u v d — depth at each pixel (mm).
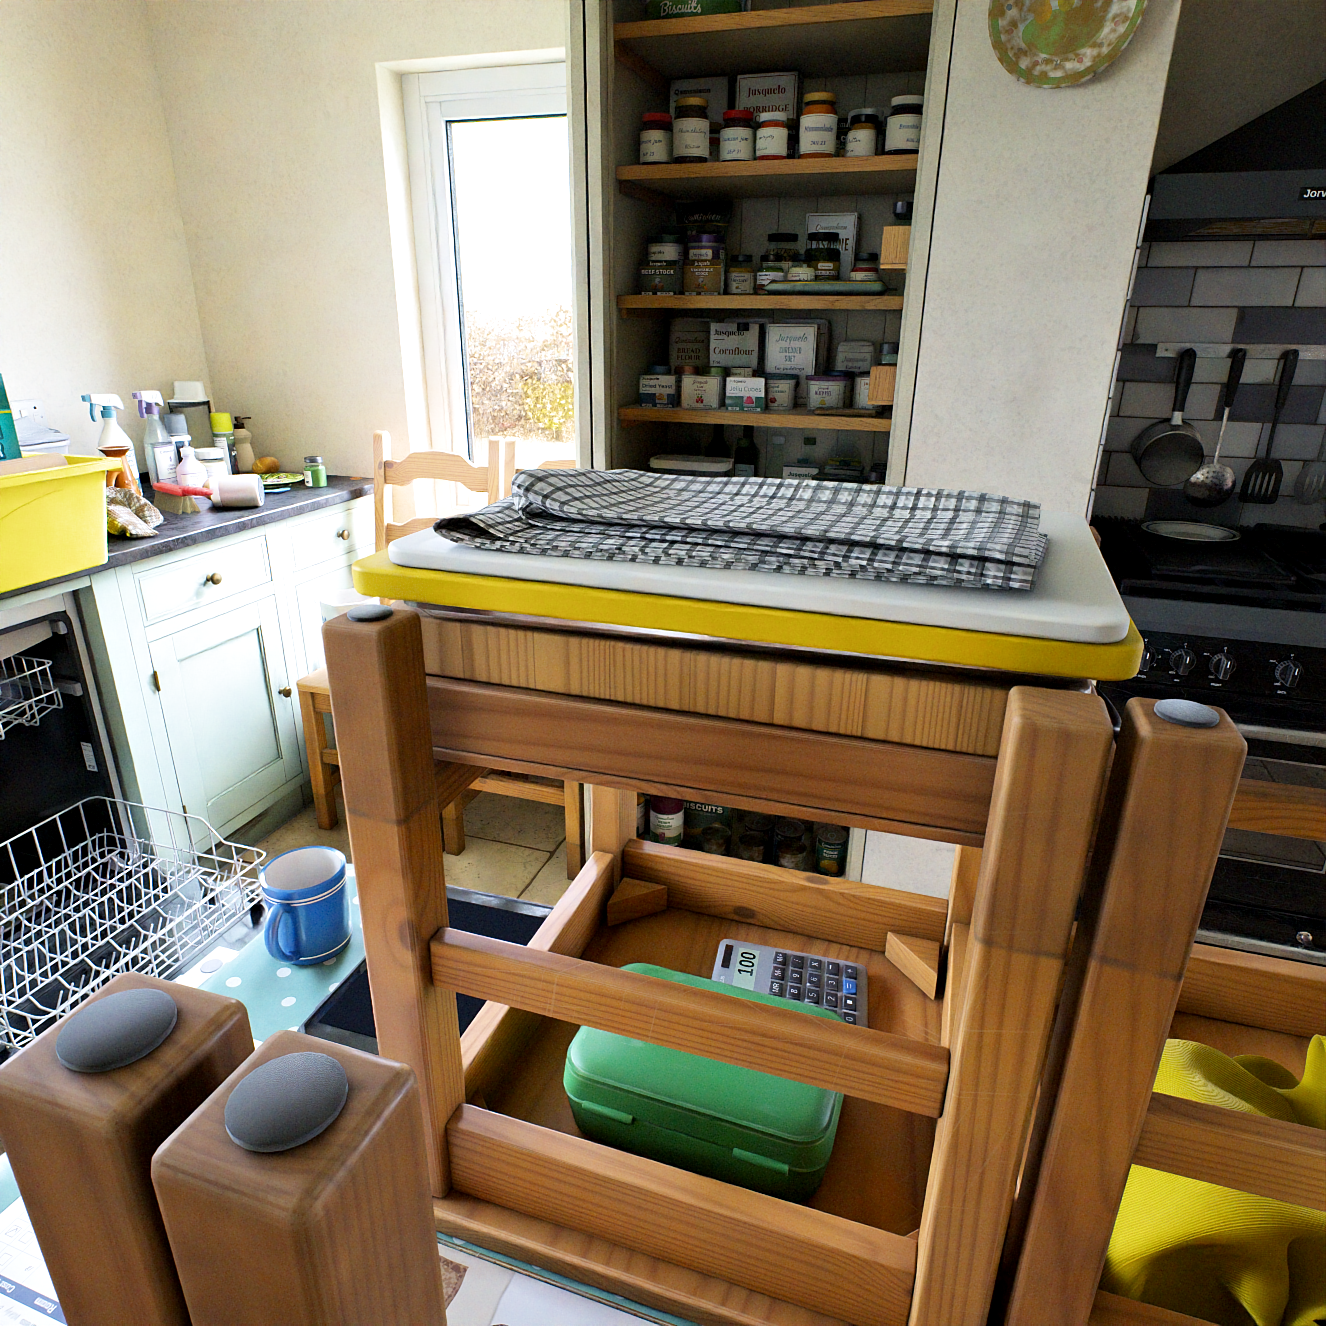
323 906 884
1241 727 1583
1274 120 1491
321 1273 179
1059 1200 473
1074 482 1617
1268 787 569
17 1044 1498
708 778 526
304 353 2689
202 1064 212
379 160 2413
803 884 901
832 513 585
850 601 458
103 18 2353
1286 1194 444
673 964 881
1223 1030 806
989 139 1477
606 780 548
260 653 2341
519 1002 563
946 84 1468
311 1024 816
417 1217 213
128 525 1954
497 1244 623
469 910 975
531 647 541
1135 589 1738
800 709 498
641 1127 660
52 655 1914
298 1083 196
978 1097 463
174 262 2652
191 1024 216
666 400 2046
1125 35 1359
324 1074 198
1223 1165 449
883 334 2163
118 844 2042
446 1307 577
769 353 2095
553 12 2155
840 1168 671
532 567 513
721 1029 518
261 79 2437
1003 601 450
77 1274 218
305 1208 174
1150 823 388
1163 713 384
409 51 2290
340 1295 185
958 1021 466
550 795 2266
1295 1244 539
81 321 2398
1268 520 2053
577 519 564
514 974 556
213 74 2474
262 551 2294
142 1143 197
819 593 463
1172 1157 457
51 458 1705
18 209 2206
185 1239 187
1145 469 2025
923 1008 828
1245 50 1789
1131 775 386
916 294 1589
